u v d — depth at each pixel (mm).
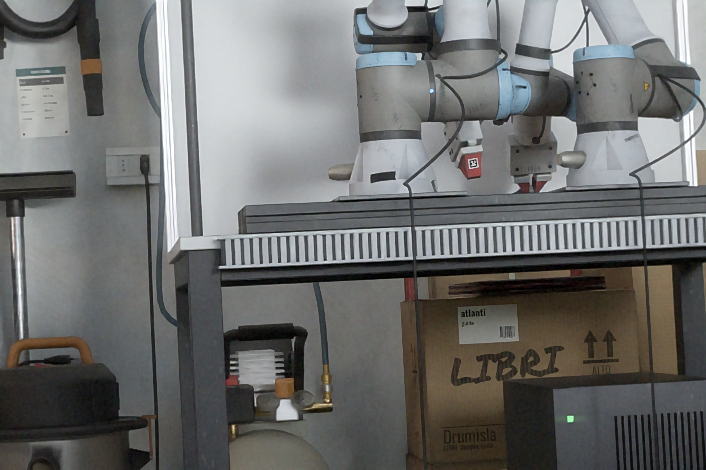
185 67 2859
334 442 3909
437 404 3309
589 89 2627
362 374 3925
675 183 2576
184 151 3161
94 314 3858
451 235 2508
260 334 3287
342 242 2488
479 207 2561
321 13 3202
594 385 2661
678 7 3263
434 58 2846
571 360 3338
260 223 2515
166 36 3146
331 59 3201
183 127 3163
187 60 2858
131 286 3875
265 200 3175
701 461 2672
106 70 3888
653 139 3268
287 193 3181
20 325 3713
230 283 3107
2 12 3771
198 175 2854
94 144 3877
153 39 3903
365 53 2789
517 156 2993
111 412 3488
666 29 3279
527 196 2563
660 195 2588
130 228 3879
